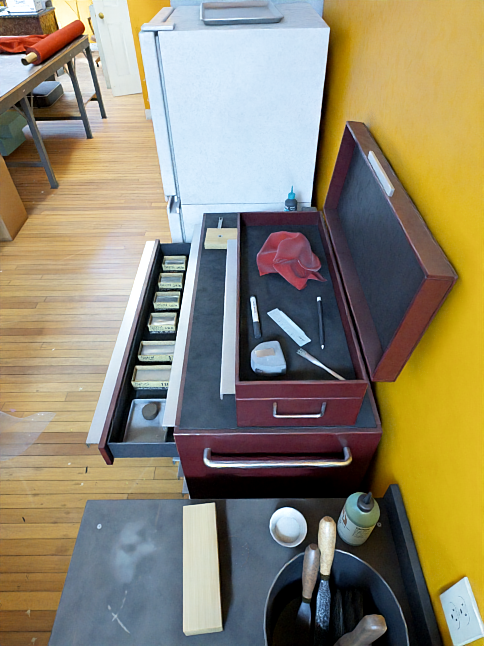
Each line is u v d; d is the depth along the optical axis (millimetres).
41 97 4413
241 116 1409
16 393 2104
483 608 563
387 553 842
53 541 1592
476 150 566
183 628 721
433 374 706
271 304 1011
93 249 3034
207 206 1650
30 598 1458
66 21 7670
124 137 4641
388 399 934
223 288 1233
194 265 1371
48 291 2692
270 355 845
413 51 772
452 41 628
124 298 2628
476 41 563
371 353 819
